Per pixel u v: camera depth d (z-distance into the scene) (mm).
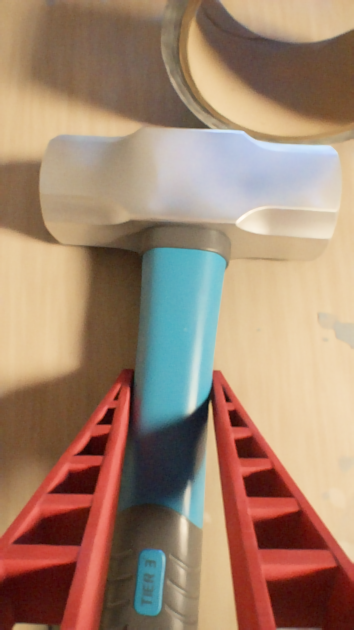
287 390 157
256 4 197
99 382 162
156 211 137
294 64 177
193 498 125
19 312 170
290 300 164
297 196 135
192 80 149
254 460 102
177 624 117
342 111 162
